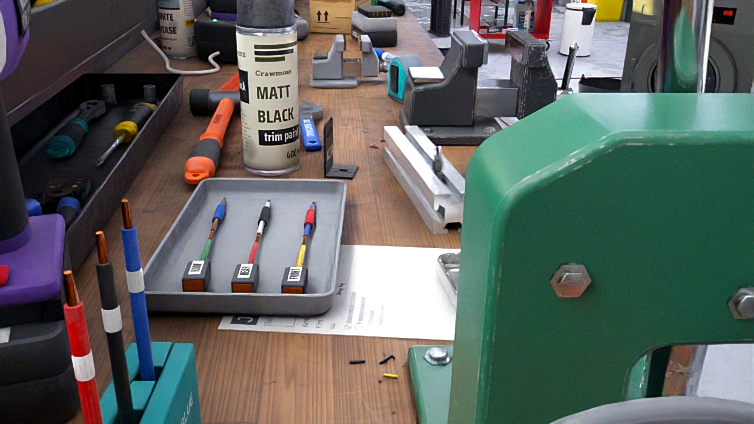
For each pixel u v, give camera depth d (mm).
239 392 462
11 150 433
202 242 650
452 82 936
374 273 611
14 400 414
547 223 241
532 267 247
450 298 559
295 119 815
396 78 1103
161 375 382
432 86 938
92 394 298
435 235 684
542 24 6621
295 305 535
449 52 985
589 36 6307
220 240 655
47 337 410
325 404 453
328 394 462
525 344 260
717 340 264
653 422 110
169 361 393
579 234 243
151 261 577
